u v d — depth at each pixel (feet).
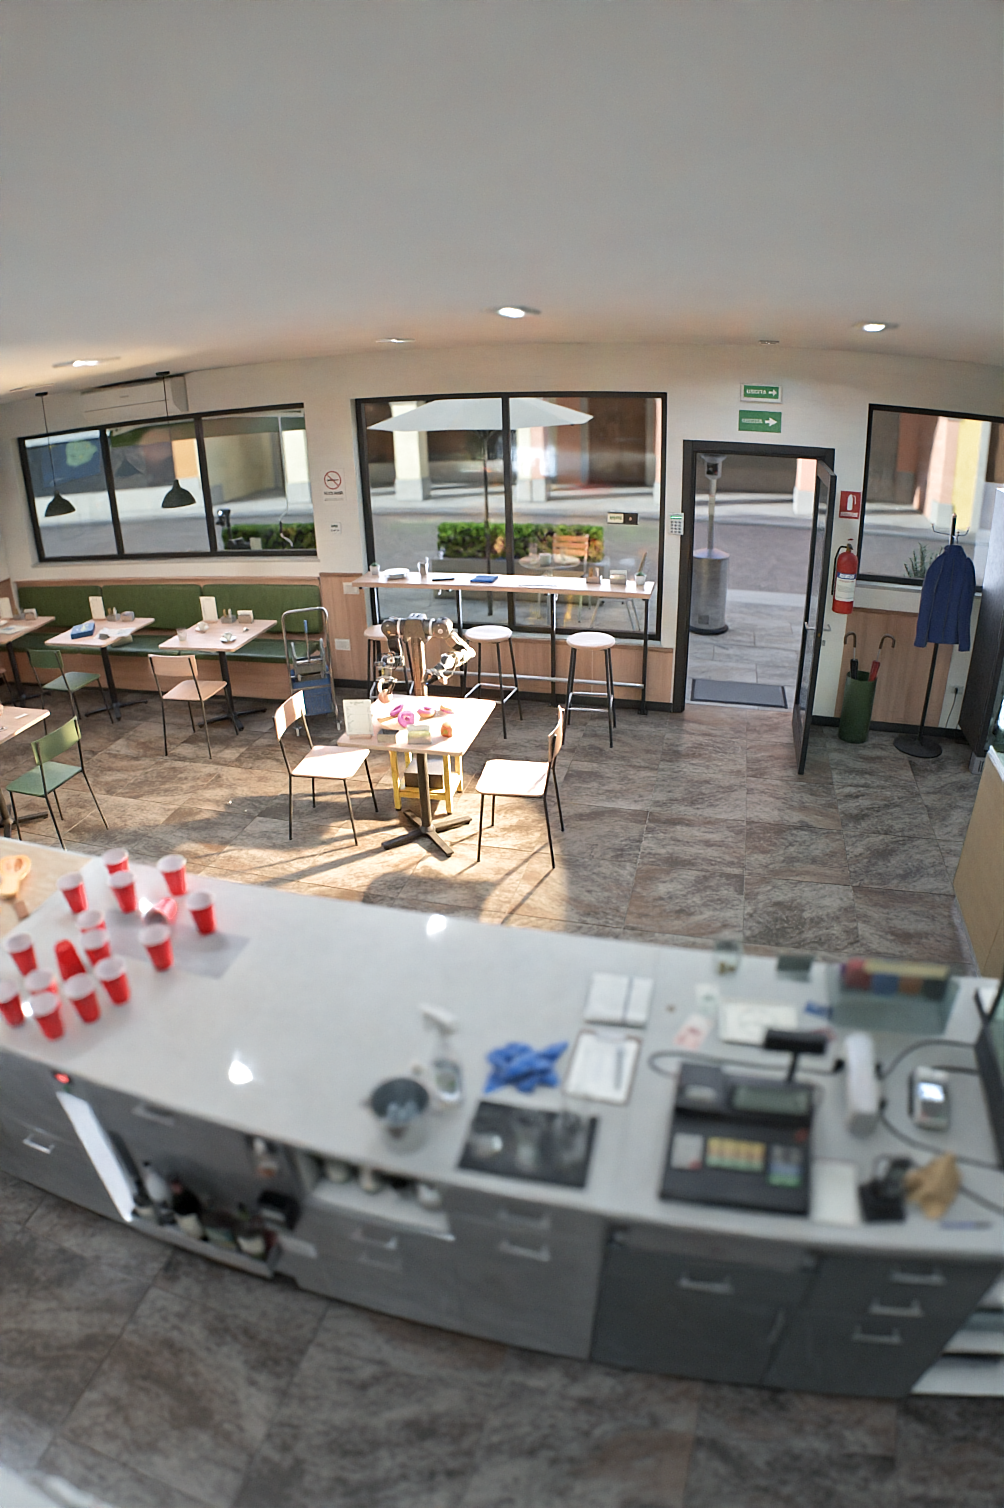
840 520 17.985
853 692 18.811
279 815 17.284
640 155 1.825
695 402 17.758
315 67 1.154
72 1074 6.693
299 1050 6.963
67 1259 8.033
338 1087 6.576
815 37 0.991
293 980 7.805
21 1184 8.929
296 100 1.316
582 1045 6.908
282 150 1.653
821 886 14.206
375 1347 7.298
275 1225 6.693
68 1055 6.829
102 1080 6.578
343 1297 7.457
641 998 7.346
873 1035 6.724
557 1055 6.769
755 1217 5.241
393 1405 6.717
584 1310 6.359
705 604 26.556
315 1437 6.389
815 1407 6.346
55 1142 7.755
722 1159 5.501
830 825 16.025
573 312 7.880
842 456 17.326
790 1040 5.670
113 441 26.870
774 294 5.333
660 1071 6.573
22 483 24.024
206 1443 6.255
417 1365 7.115
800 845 15.441
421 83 1.280
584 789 17.815
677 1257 5.659
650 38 1.063
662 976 7.666
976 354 11.453
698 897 14.159
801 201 2.242
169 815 17.433
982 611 17.469
